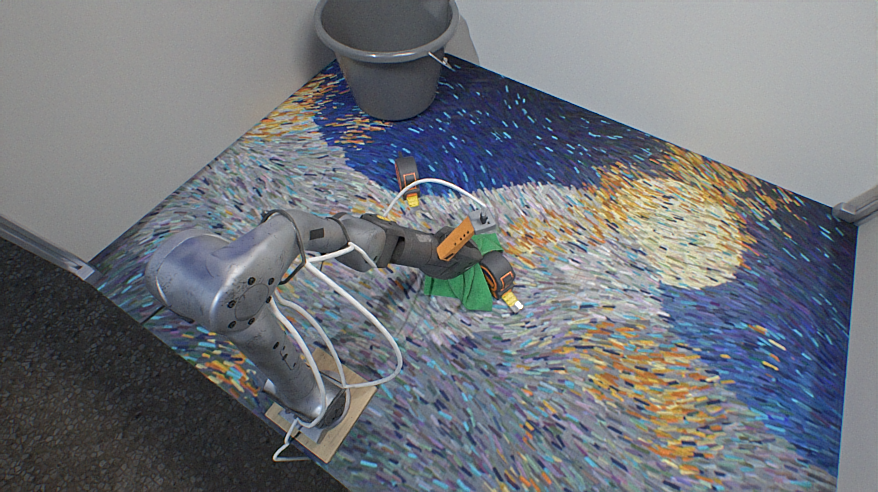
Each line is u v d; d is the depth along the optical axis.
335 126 1.042
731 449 0.671
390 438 0.670
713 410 0.702
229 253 0.286
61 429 1.444
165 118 0.824
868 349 0.721
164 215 0.891
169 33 0.752
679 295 0.813
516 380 0.722
